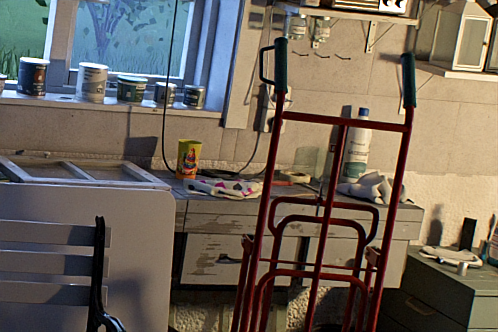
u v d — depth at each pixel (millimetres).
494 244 4854
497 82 5066
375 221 3945
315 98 4827
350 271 4580
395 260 4630
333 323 5086
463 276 4670
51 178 4197
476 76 4724
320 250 3924
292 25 4562
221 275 4418
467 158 5105
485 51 4780
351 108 4885
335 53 4809
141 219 4201
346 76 4847
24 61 4483
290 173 4827
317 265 3934
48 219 4095
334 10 4583
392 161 4997
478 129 5089
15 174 4198
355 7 4610
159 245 4227
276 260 3933
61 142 4547
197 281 4394
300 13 4507
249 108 4750
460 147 5082
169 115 4655
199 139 4715
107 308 4178
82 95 4566
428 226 5126
